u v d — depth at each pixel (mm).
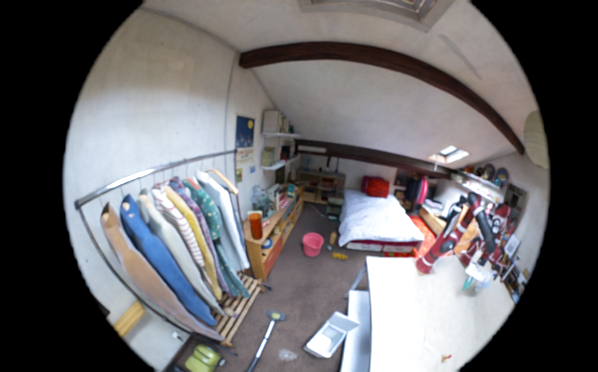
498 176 831
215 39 514
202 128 775
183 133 628
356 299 1044
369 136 2158
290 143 2354
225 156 1077
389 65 690
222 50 636
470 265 362
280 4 318
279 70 1093
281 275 1534
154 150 446
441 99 816
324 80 1171
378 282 761
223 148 1045
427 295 529
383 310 532
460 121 904
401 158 2525
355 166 3575
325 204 3636
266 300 1148
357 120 1786
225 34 508
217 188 571
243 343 578
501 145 587
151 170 309
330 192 3222
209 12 230
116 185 152
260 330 774
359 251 2044
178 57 352
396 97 1112
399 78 856
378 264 934
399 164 2710
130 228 178
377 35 497
